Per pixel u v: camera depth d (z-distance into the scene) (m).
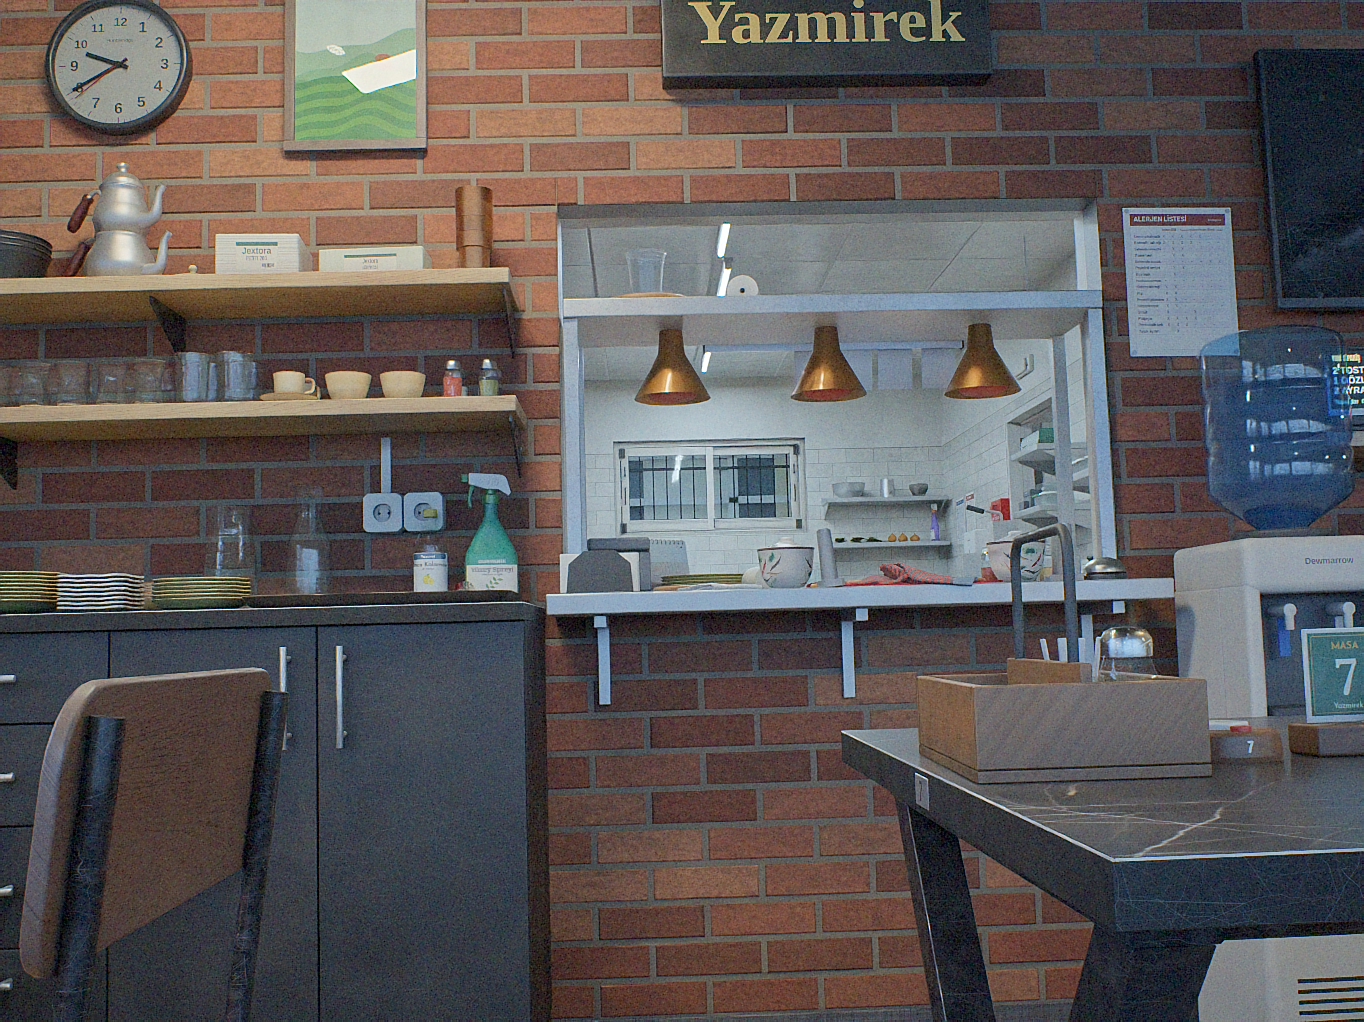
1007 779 0.813
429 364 2.763
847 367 2.877
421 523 2.686
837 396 2.893
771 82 2.811
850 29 2.792
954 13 2.802
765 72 2.777
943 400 9.601
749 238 6.273
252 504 2.726
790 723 2.716
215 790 0.958
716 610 2.500
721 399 9.674
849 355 3.084
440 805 2.214
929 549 9.614
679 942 2.670
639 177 2.815
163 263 2.608
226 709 0.966
